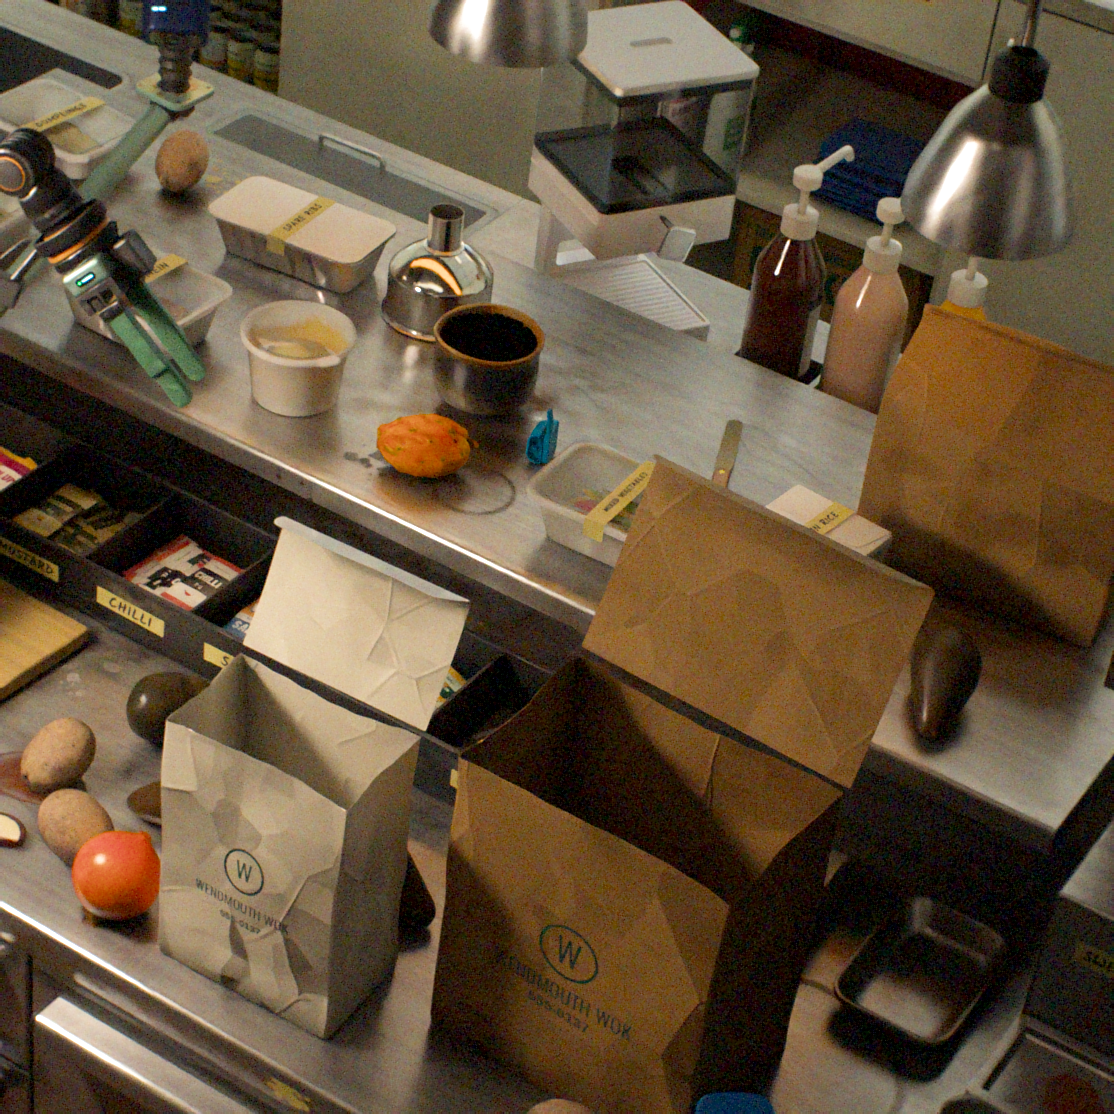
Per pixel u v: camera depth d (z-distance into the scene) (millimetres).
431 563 2826
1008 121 2300
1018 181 2306
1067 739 2463
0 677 2568
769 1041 2260
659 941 2074
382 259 3025
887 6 4279
